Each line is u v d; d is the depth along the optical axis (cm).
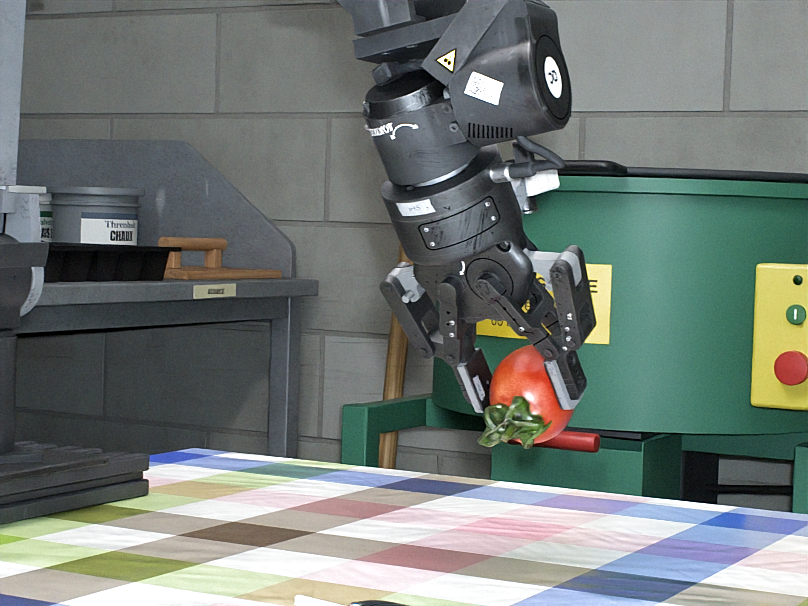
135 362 334.7
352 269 311.1
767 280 200.1
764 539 114.5
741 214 213.4
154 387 332.7
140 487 123.4
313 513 119.0
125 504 120.2
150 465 139.8
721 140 277.9
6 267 113.2
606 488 216.4
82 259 258.4
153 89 331.2
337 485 132.2
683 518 122.0
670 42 281.6
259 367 321.1
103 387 338.9
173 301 275.2
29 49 345.5
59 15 342.1
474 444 300.2
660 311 213.2
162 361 331.6
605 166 208.3
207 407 326.9
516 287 102.0
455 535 112.2
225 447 325.1
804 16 271.1
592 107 288.4
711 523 120.3
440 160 98.1
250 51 320.5
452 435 302.2
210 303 284.5
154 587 93.3
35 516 113.4
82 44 339.1
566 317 101.2
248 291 288.2
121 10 334.4
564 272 99.4
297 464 143.1
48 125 343.6
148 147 323.7
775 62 273.4
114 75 335.6
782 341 199.4
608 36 286.7
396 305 107.3
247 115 321.5
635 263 213.4
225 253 316.0
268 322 319.9
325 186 313.7
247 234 313.6
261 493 127.1
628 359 214.0
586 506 126.0
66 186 305.3
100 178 329.3
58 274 254.7
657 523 119.5
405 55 100.1
